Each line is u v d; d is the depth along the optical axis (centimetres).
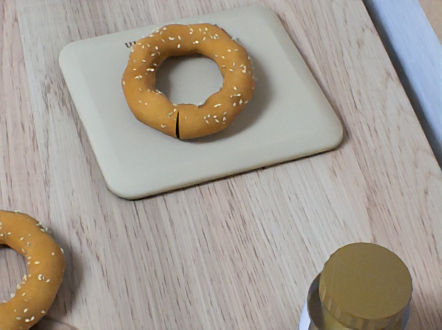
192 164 84.7
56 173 84.2
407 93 100.0
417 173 88.1
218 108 85.0
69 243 80.2
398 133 90.7
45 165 84.6
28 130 86.7
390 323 68.7
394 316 68.1
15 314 72.7
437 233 84.3
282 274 80.4
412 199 86.2
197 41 90.2
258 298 78.8
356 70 95.0
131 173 83.5
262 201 84.6
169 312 77.3
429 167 88.6
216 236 82.0
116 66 90.6
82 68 90.1
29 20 94.9
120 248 80.4
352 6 100.4
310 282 80.2
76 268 78.8
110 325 76.1
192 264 80.1
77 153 85.7
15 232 77.2
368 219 84.5
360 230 83.7
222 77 91.0
